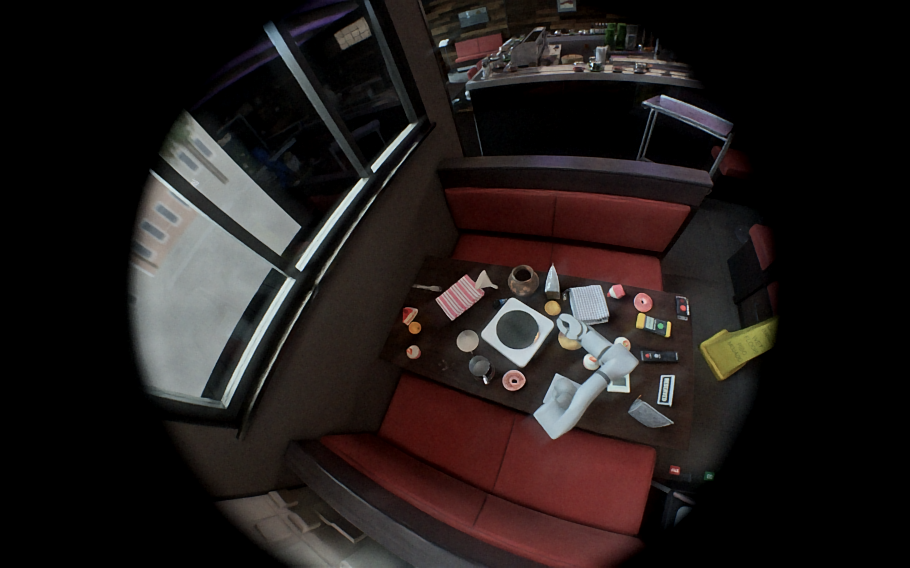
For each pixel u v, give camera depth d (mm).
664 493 871
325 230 849
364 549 568
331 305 863
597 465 876
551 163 1092
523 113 2378
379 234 1041
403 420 1242
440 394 1268
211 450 468
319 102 671
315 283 771
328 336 871
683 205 920
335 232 867
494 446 1055
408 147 1121
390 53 861
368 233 977
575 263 1435
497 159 1231
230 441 527
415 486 735
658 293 928
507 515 696
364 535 649
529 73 2024
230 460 520
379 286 1108
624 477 810
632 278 1269
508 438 1060
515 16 4081
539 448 994
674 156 2021
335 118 737
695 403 1137
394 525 517
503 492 934
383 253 1091
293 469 667
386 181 989
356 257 940
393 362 1143
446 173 1364
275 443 678
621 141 2192
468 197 1440
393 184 1055
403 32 826
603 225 1228
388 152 1059
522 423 1077
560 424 442
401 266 1244
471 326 1126
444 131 1362
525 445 1019
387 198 1039
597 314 921
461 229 1854
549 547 517
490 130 2720
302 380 778
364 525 530
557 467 926
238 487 532
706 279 1484
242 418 571
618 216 1131
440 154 1379
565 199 1189
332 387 921
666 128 1826
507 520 656
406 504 642
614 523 719
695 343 1312
